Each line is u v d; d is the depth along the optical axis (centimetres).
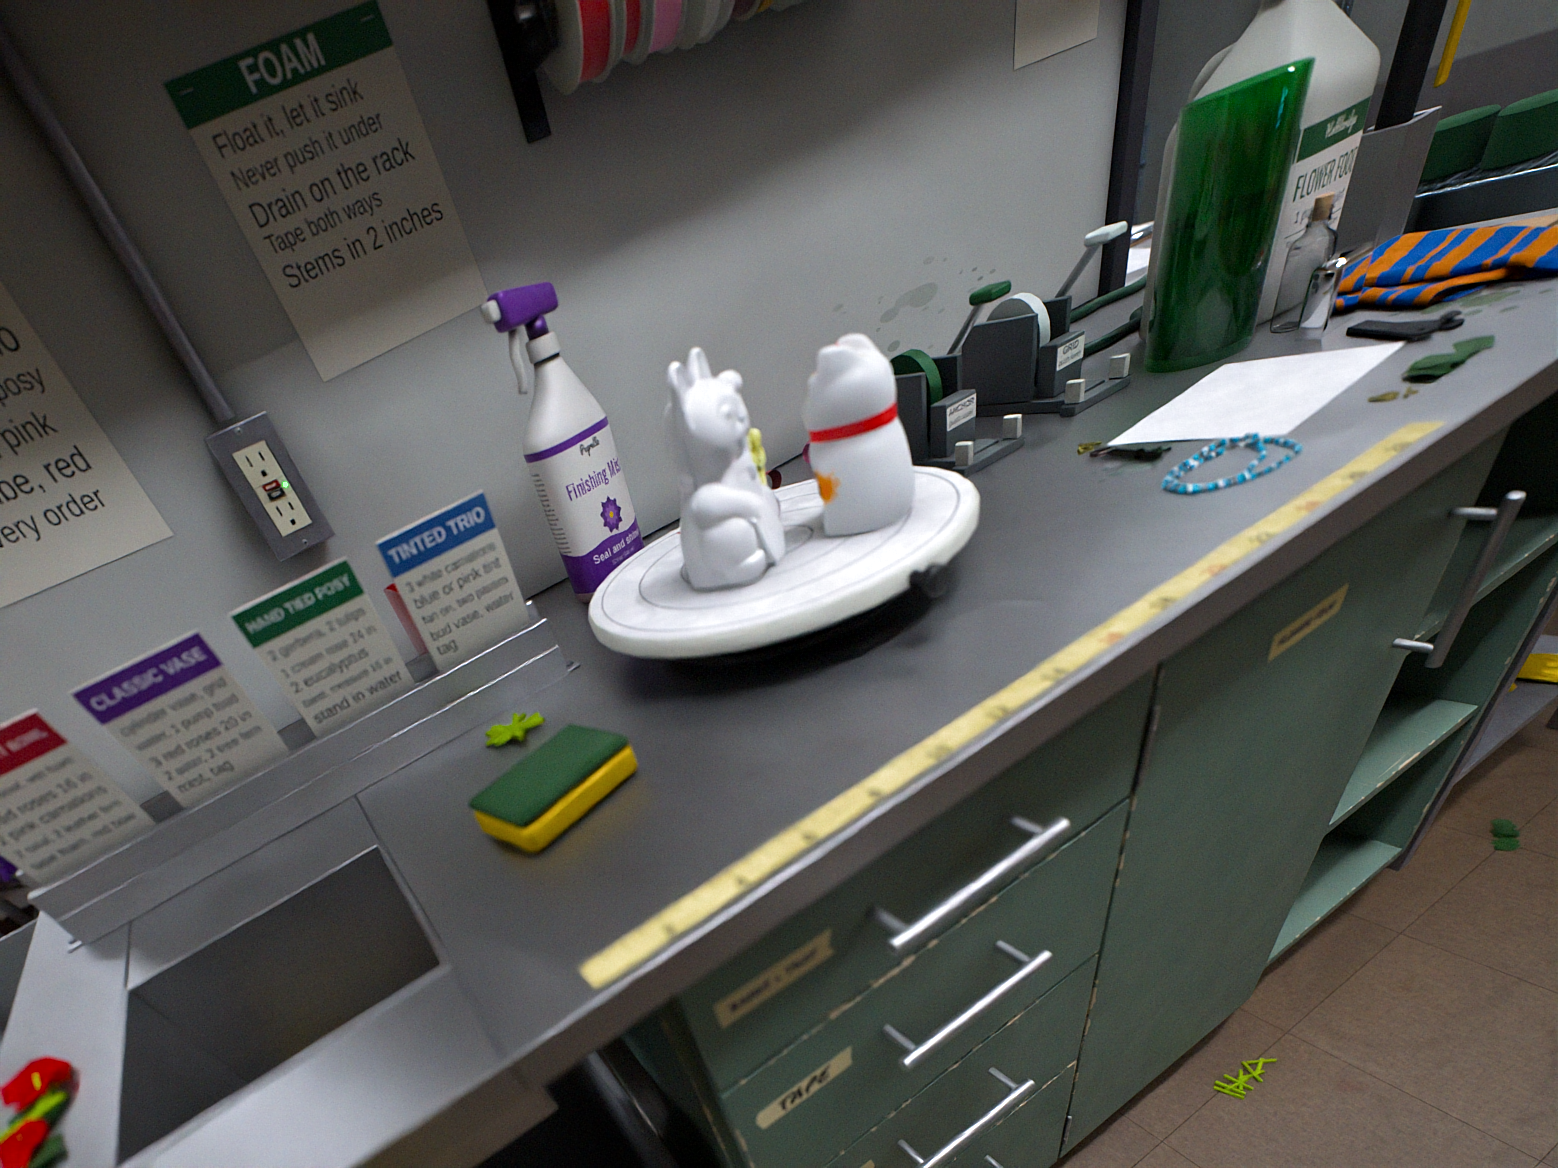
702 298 83.8
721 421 50.9
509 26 64.6
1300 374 65.9
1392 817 119.3
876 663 52.8
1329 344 69.0
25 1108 45.5
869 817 40.8
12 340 59.7
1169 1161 108.2
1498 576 81.2
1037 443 74.6
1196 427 64.8
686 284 82.2
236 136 60.2
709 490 53.6
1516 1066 103.0
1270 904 93.0
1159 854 67.6
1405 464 50.3
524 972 40.6
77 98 55.4
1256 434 58.1
